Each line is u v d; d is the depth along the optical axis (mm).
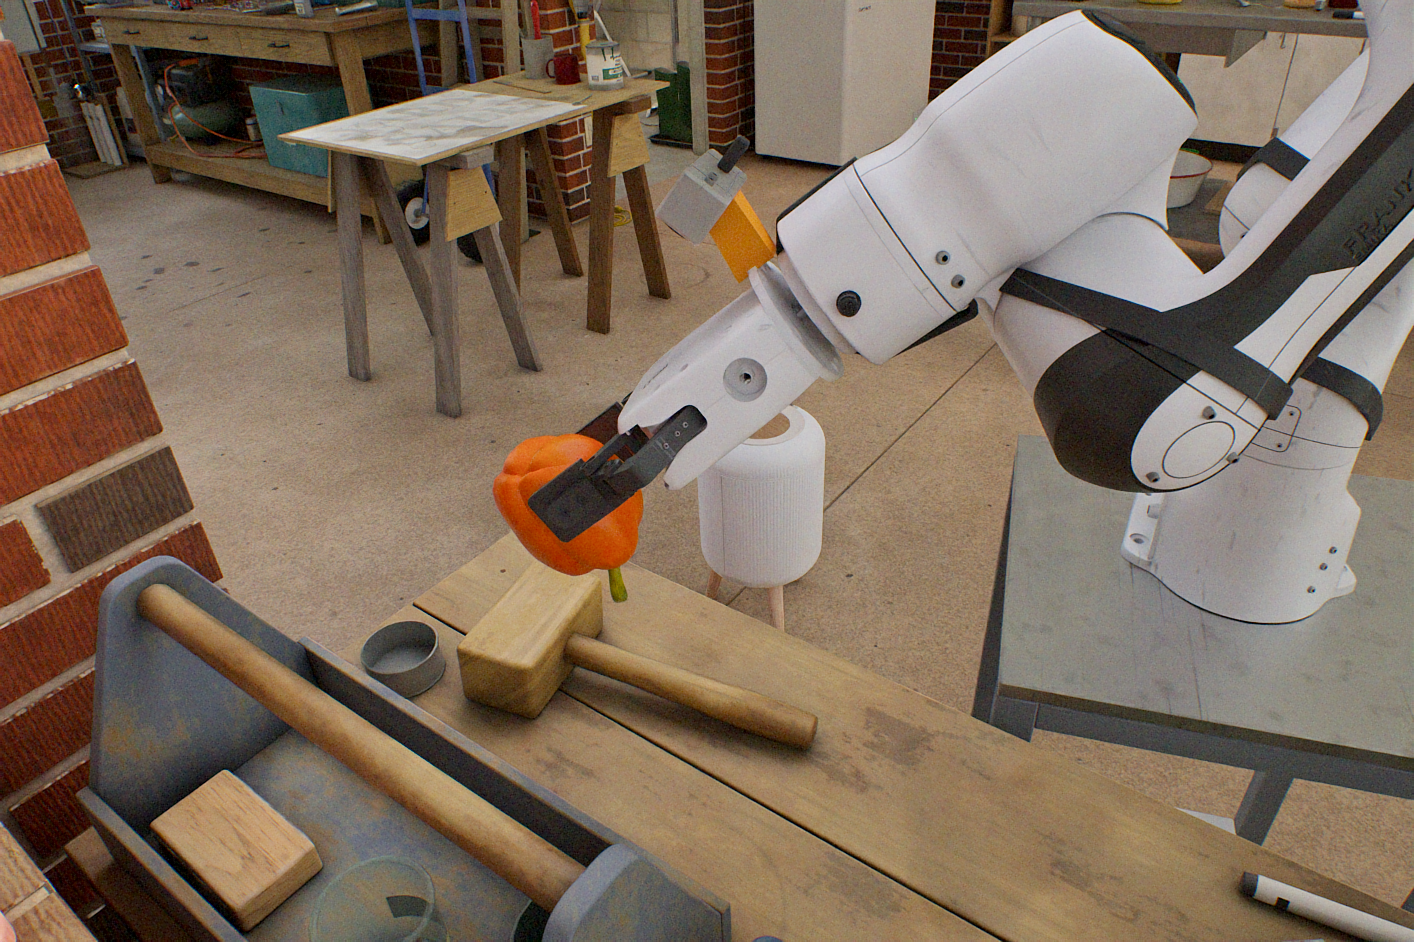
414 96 4303
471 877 618
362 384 2907
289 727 731
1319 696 696
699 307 3277
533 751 717
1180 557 791
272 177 4265
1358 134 355
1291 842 1453
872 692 752
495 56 3885
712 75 4635
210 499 2408
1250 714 685
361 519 2304
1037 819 646
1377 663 720
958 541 2126
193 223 4373
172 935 601
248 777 694
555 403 2748
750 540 1740
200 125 4614
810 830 650
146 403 673
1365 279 377
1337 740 661
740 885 616
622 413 484
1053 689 716
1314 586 759
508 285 2714
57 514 646
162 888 564
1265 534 735
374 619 1994
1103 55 383
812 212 442
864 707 739
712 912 512
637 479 443
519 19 3717
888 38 4469
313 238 4098
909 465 2393
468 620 845
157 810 654
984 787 671
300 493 2412
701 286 3434
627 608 849
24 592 643
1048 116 389
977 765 687
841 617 1936
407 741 686
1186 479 417
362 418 2727
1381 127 349
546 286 3503
